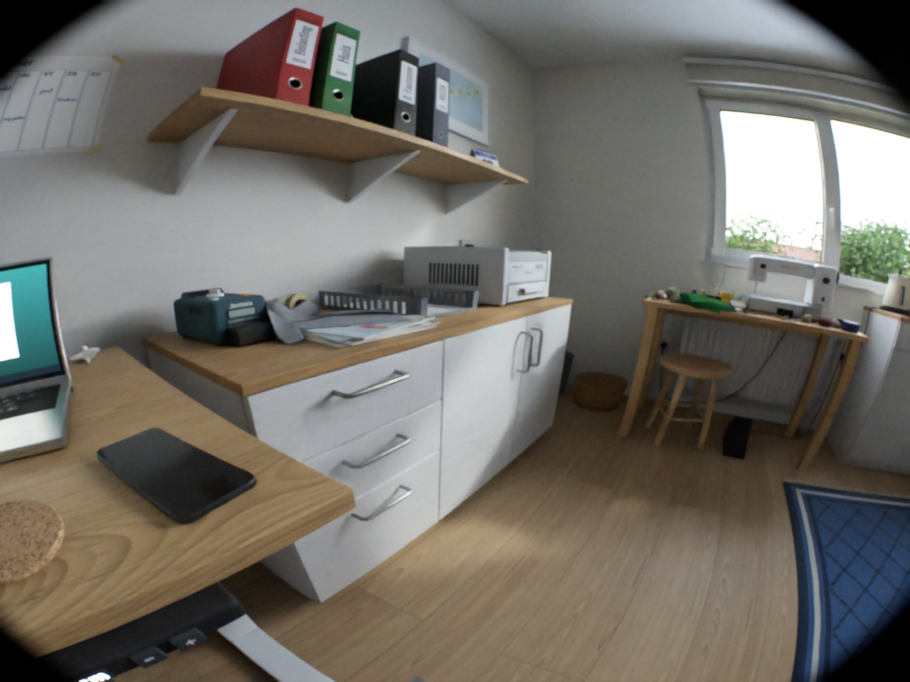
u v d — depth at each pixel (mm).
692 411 1587
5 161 334
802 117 1115
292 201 942
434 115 887
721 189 1576
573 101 1718
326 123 650
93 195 532
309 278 1068
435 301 1146
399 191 1250
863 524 733
